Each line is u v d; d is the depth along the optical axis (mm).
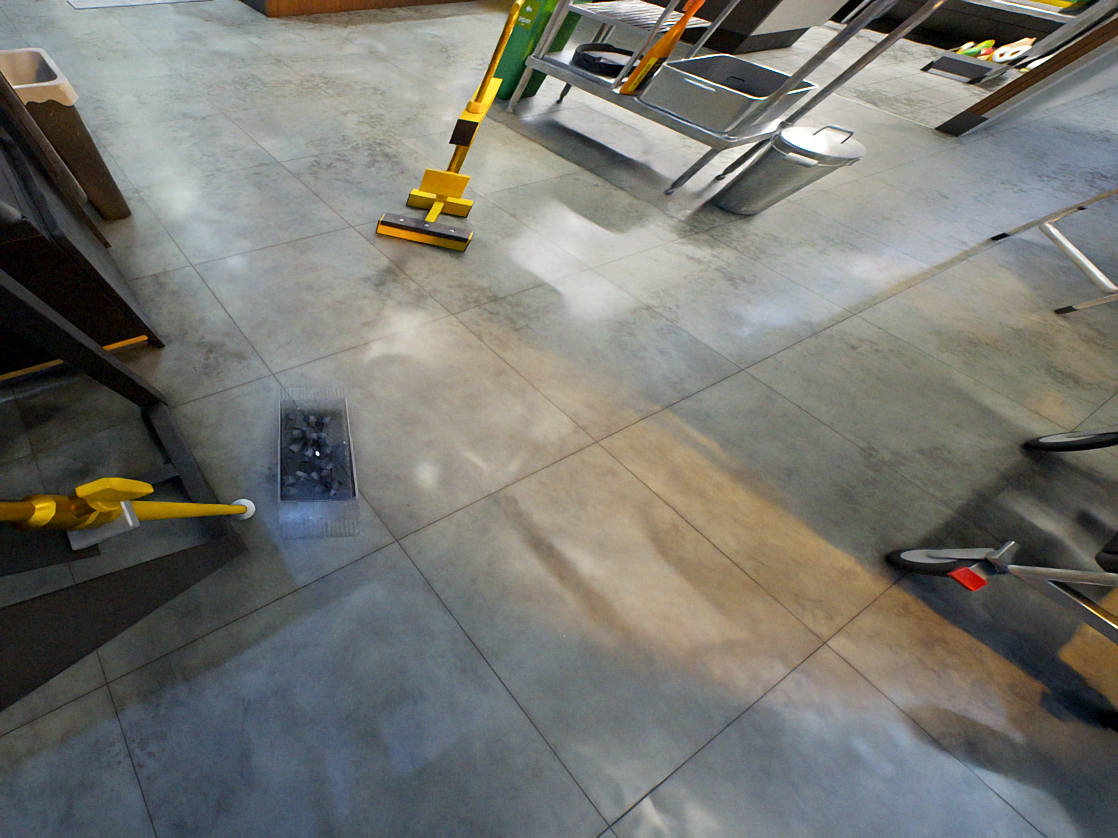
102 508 176
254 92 1530
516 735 509
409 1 2229
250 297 919
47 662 148
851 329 953
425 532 644
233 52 1746
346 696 522
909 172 1415
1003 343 951
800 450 761
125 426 723
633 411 793
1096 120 1774
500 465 715
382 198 1170
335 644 554
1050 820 487
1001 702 552
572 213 1172
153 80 1548
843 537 671
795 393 837
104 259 759
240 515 639
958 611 615
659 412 795
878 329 958
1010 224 1252
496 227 1116
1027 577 525
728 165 1381
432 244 1056
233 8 2084
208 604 573
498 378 823
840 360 896
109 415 734
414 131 1413
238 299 914
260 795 468
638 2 1253
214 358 818
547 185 1253
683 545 651
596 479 709
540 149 1382
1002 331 974
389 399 782
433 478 695
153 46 1741
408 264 1010
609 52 1342
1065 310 1008
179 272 955
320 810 463
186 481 622
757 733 521
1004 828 482
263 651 545
